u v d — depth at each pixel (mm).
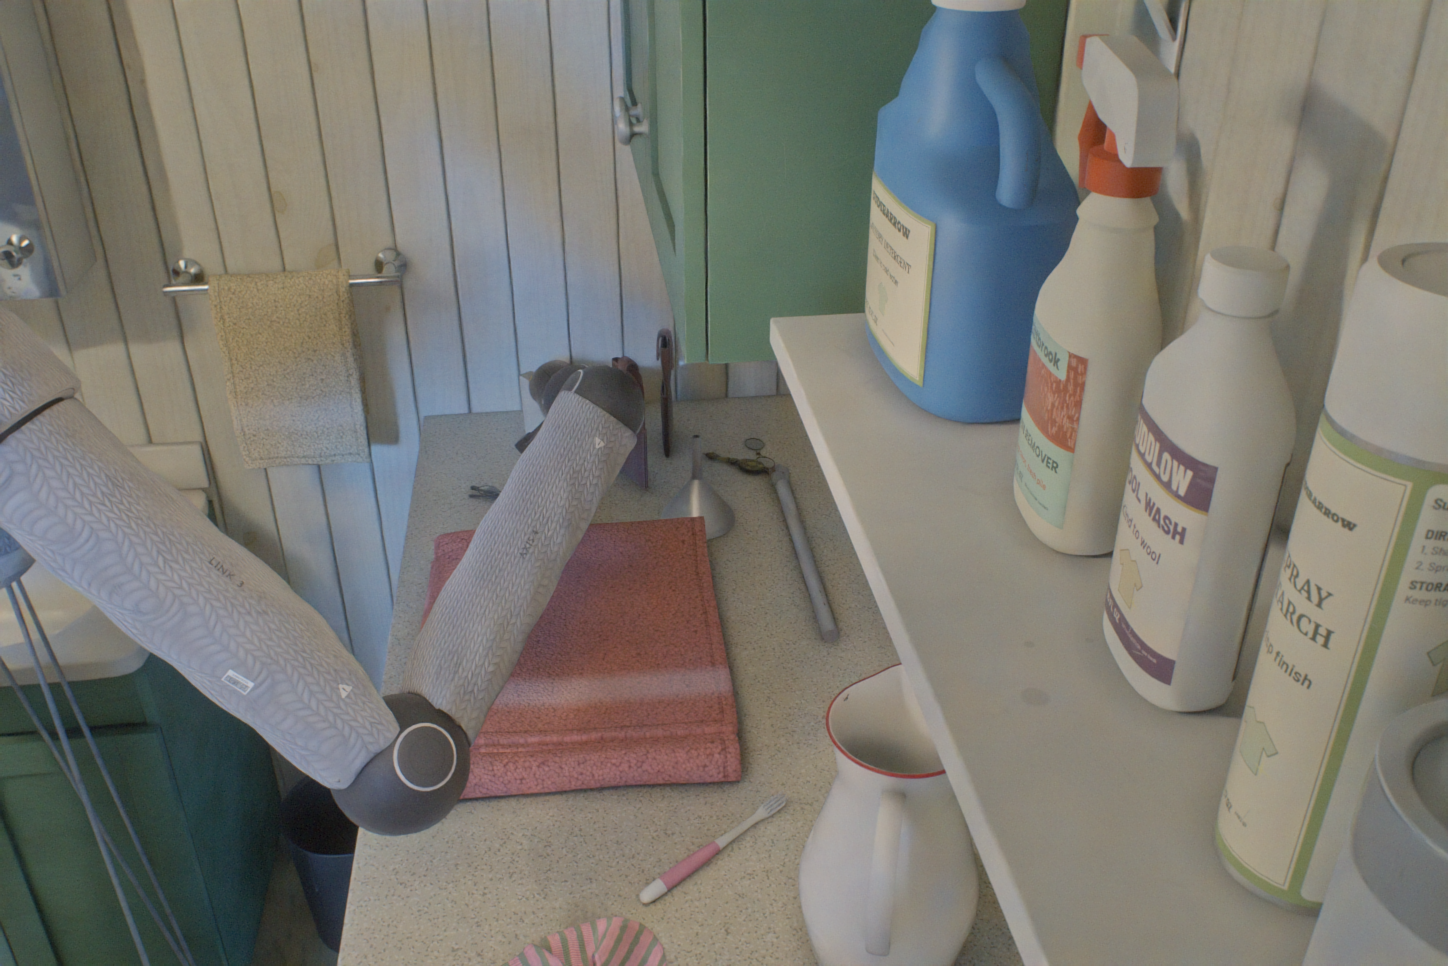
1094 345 634
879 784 957
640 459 1790
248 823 2134
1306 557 431
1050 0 972
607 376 1300
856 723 1043
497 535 1185
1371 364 390
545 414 1523
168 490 1007
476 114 1808
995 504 746
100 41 1698
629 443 1296
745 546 1684
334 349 1862
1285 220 704
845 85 984
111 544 961
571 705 1354
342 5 1715
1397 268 390
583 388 1294
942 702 590
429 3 1728
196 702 1896
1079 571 684
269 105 1766
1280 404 512
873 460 792
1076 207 782
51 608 1940
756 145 998
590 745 1293
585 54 1787
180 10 1692
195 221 1831
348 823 2325
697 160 1000
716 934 1130
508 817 1255
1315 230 676
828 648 1492
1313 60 672
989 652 623
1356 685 429
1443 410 378
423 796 1045
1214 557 536
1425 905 356
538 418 1901
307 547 2116
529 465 1236
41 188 1654
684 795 1281
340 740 1023
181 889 1857
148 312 1887
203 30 1708
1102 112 621
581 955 1106
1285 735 456
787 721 1379
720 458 1882
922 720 1048
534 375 1527
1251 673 607
